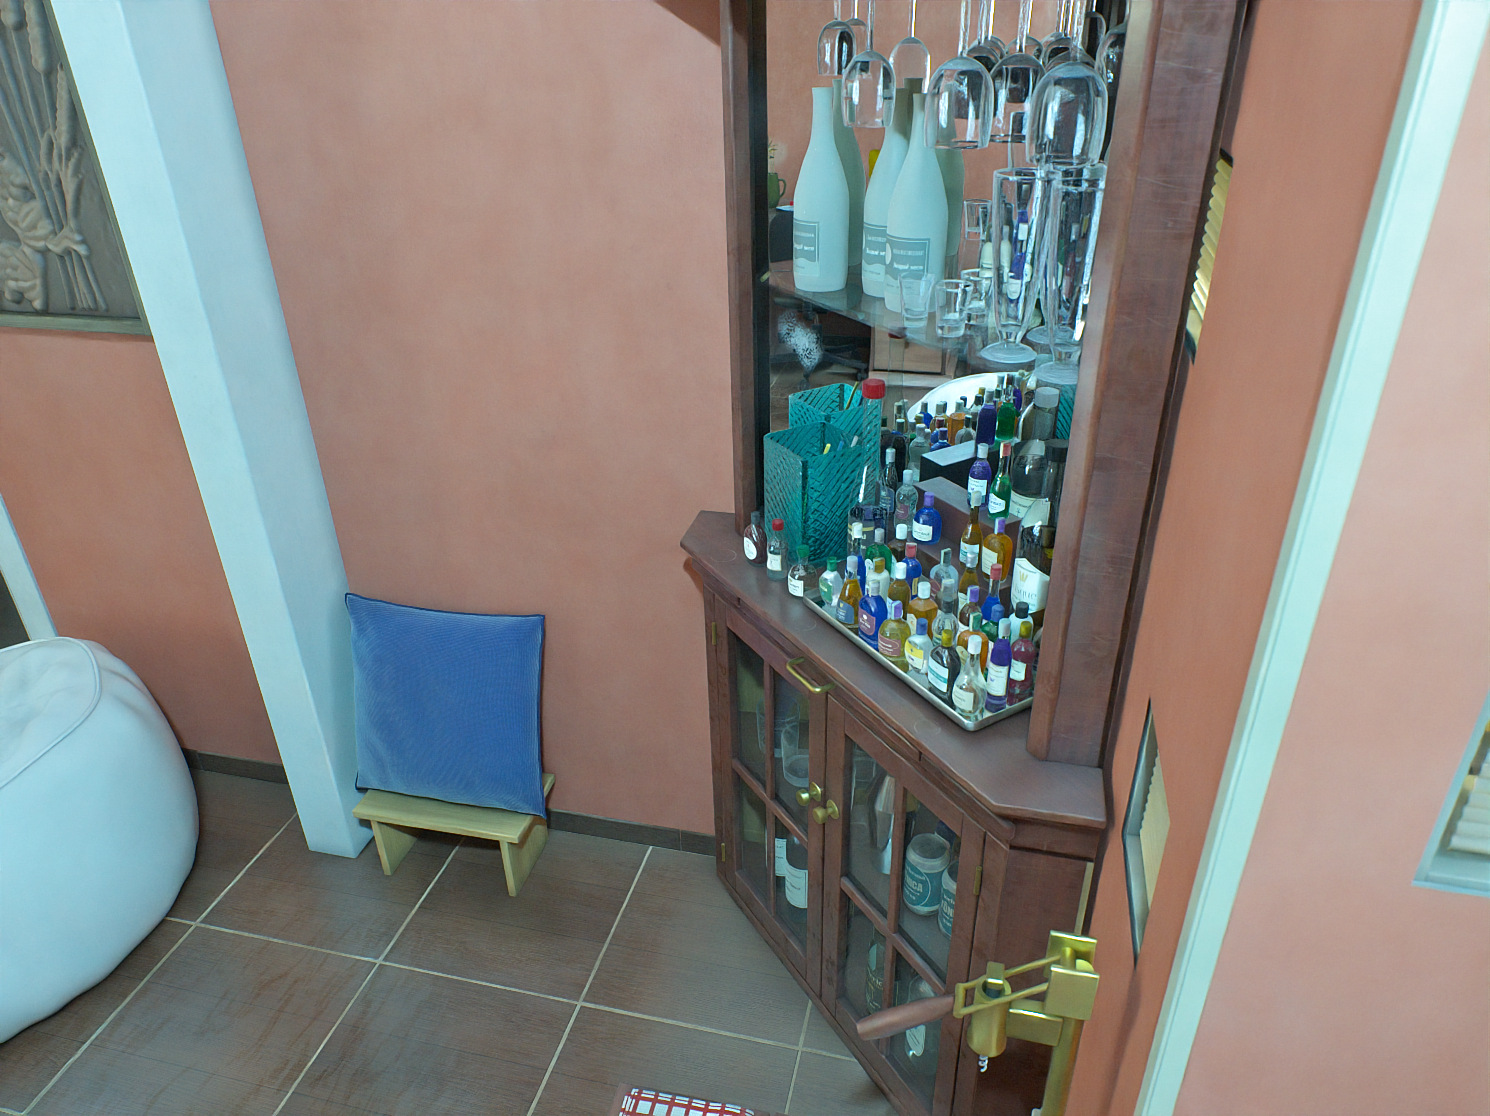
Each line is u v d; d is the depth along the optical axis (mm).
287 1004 1971
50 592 2409
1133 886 1031
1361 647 606
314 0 1610
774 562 1614
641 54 1532
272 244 1832
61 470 2216
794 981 1997
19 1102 1803
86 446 2166
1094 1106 1101
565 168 1641
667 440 1829
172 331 1740
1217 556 788
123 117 1574
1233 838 687
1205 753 762
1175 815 844
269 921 2151
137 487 2186
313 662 2083
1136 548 1083
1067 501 1082
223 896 2214
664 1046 1877
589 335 1769
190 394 1795
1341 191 576
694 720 2122
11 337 2075
